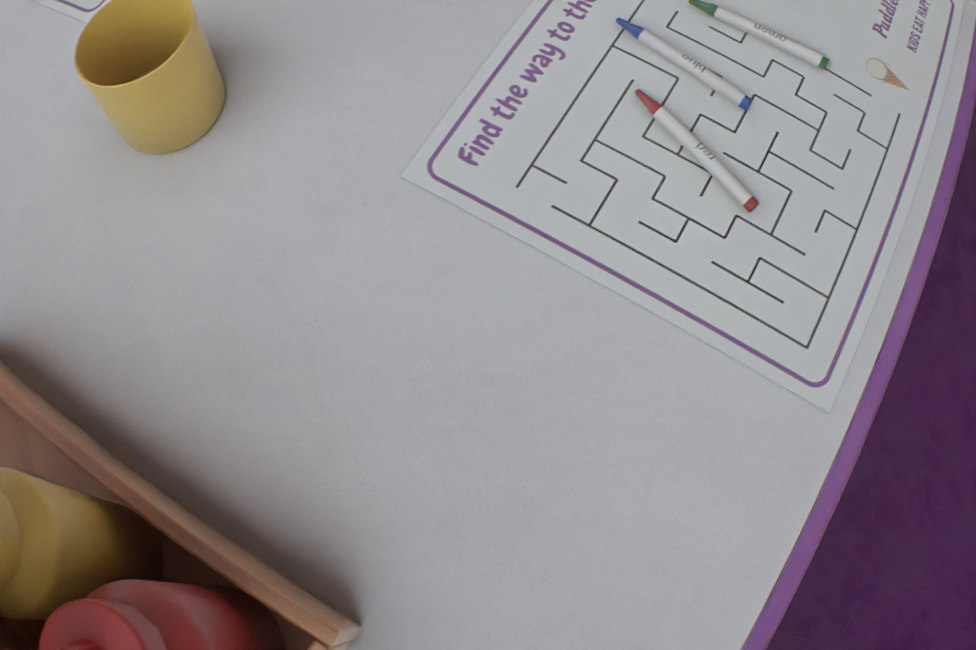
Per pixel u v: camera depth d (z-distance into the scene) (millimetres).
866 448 689
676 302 414
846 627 642
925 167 445
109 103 379
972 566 657
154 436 389
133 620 222
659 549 379
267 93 447
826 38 469
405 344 406
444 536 379
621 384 402
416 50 457
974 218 761
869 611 646
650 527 382
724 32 466
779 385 404
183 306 409
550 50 457
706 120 446
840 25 473
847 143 446
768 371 405
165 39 431
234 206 426
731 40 464
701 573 376
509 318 411
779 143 444
